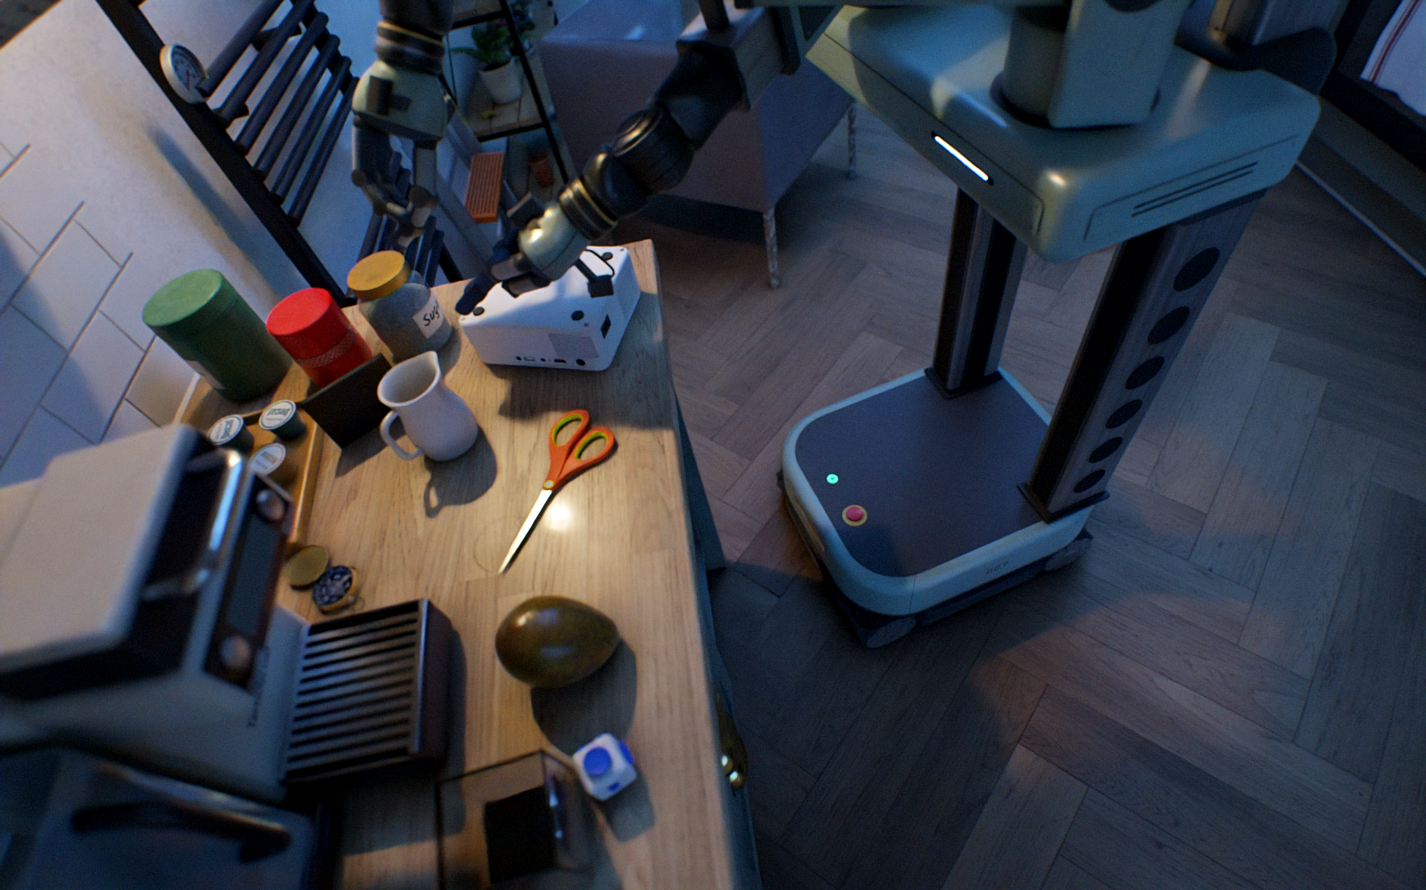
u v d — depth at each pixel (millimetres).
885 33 741
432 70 604
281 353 851
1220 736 1246
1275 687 1278
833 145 2611
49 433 666
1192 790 1203
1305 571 1397
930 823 1244
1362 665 1272
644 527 638
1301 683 1274
